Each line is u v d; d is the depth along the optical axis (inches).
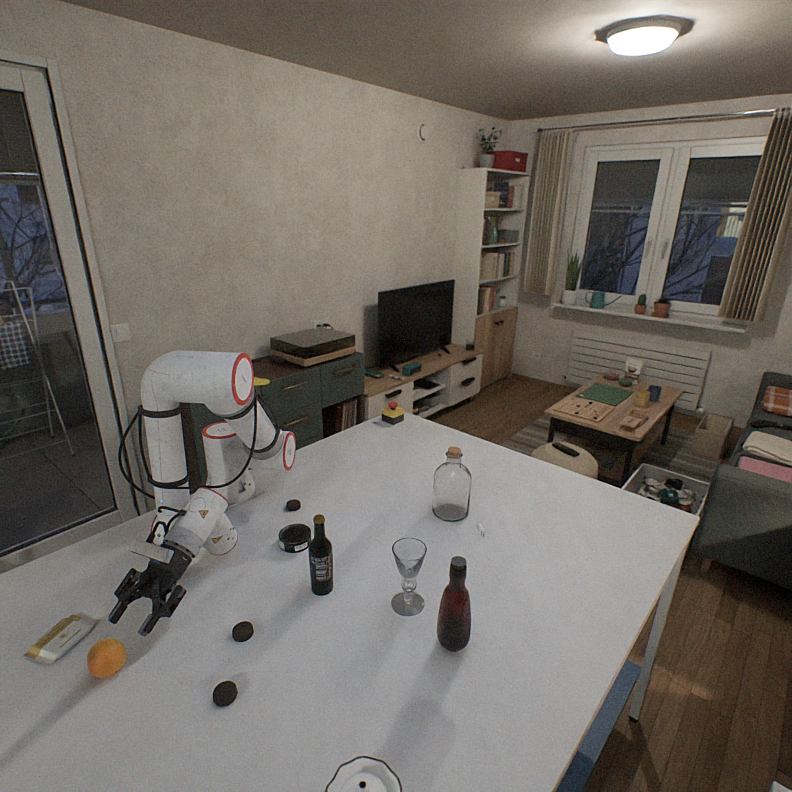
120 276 93.66
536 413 172.56
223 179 104.22
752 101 135.40
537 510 58.26
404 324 152.06
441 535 53.57
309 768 31.28
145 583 40.17
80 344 92.13
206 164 100.74
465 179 163.05
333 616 42.83
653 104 146.63
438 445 73.63
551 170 167.10
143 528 53.91
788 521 84.63
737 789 61.53
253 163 108.46
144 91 89.08
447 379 163.08
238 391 41.87
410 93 137.39
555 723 34.25
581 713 34.96
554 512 57.93
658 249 160.45
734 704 72.10
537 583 46.96
